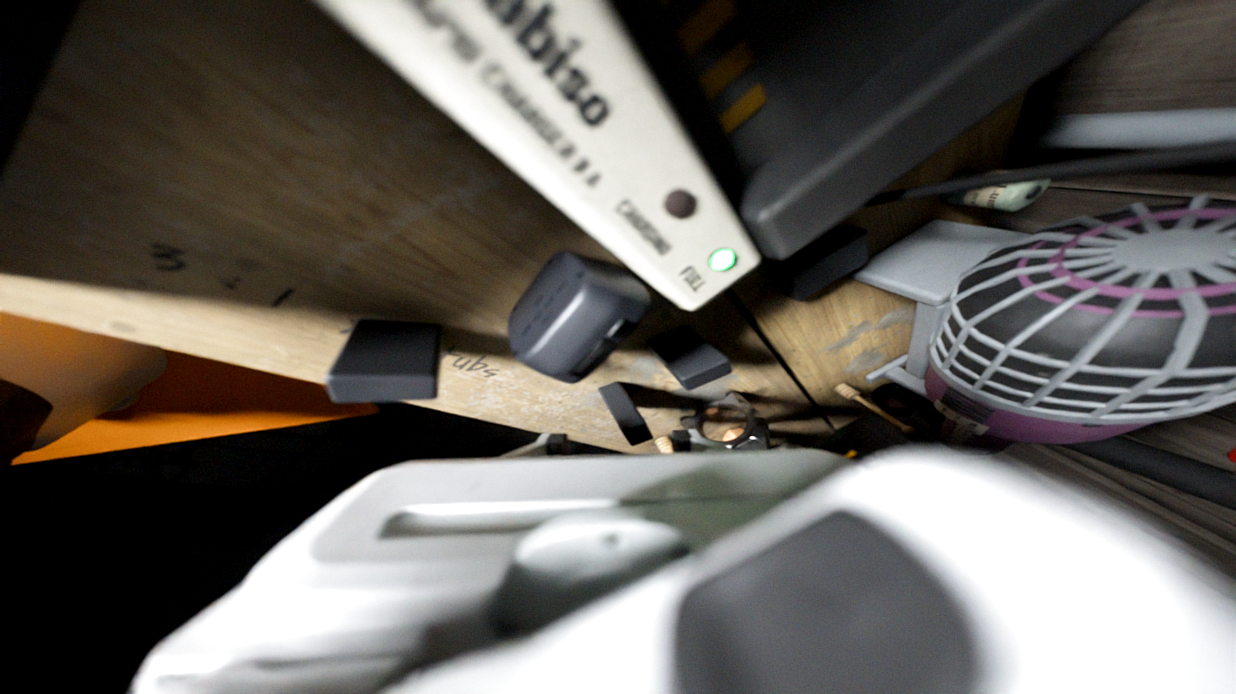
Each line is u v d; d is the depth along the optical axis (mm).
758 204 130
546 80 81
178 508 951
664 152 103
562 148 93
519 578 86
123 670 1655
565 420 295
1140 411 176
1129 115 182
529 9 72
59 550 929
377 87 109
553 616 91
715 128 129
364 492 116
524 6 71
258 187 117
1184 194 208
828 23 115
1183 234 140
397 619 77
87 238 112
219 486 951
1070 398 181
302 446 931
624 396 259
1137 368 144
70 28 84
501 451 1309
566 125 90
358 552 87
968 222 275
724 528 94
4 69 78
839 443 3042
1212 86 169
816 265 223
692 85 116
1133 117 181
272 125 107
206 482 922
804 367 378
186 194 112
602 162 99
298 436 903
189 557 1150
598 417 310
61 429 236
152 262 122
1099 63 188
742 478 124
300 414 373
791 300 273
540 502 110
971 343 195
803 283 233
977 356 198
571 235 169
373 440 1017
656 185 110
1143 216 152
